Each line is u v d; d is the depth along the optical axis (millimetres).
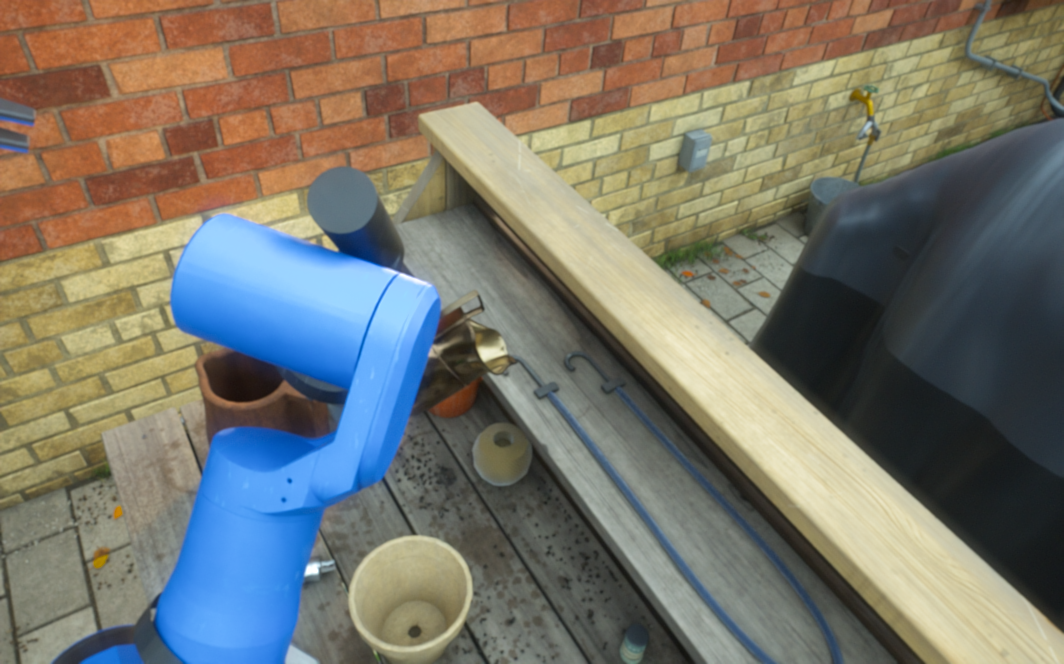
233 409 849
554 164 2242
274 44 1561
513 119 2047
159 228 1670
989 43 3292
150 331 1819
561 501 1003
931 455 1564
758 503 721
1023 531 1440
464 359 638
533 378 821
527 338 866
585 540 963
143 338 1825
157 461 989
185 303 353
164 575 878
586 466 742
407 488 995
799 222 3195
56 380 1764
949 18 2977
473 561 928
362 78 1719
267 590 375
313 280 353
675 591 654
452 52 1809
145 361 1869
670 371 681
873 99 3041
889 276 1597
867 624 646
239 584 367
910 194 1488
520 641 861
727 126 2601
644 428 784
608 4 1983
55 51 1349
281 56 1583
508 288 927
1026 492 1405
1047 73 3832
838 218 1574
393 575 842
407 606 871
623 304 742
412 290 363
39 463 1881
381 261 419
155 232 1670
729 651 620
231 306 351
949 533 581
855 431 1681
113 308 1727
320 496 362
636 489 728
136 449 1000
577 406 798
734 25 2305
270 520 365
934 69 3165
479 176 886
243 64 1550
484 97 1945
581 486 724
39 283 1599
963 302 1382
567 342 867
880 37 2788
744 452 624
